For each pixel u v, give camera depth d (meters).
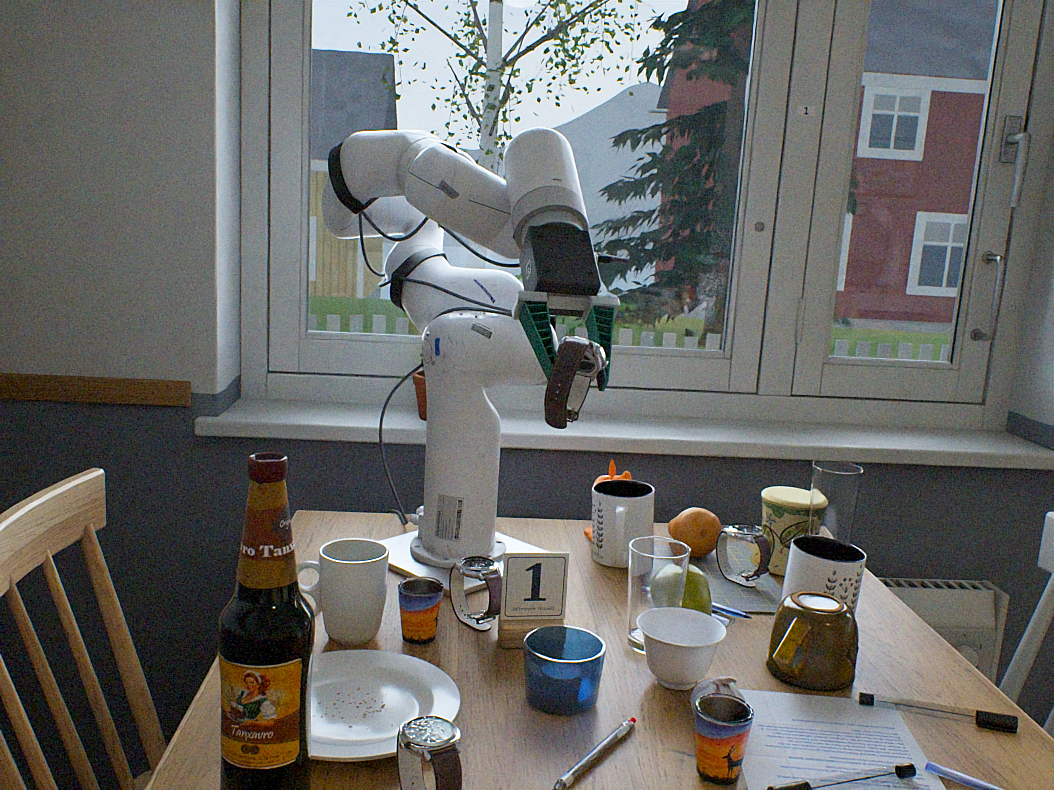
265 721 0.668
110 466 1.535
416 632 0.995
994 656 1.590
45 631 1.583
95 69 1.416
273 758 0.675
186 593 1.585
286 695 0.670
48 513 1.075
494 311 1.190
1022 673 1.223
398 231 1.359
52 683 1.021
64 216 1.455
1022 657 1.223
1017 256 1.715
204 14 1.410
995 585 1.673
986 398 1.765
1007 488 1.639
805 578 1.058
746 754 0.833
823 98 1.639
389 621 1.054
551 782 0.776
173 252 1.475
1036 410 1.688
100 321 1.489
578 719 0.875
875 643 1.071
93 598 1.577
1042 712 1.729
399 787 0.758
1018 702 1.722
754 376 1.733
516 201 0.963
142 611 1.587
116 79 1.421
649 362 1.716
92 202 1.453
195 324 1.499
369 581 0.970
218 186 1.471
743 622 1.106
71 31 1.404
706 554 1.283
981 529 1.651
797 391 1.743
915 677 0.995
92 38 1.407
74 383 1.496
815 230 1.687
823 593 1.000
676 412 1.733
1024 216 1.701
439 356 1.153
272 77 1.581
